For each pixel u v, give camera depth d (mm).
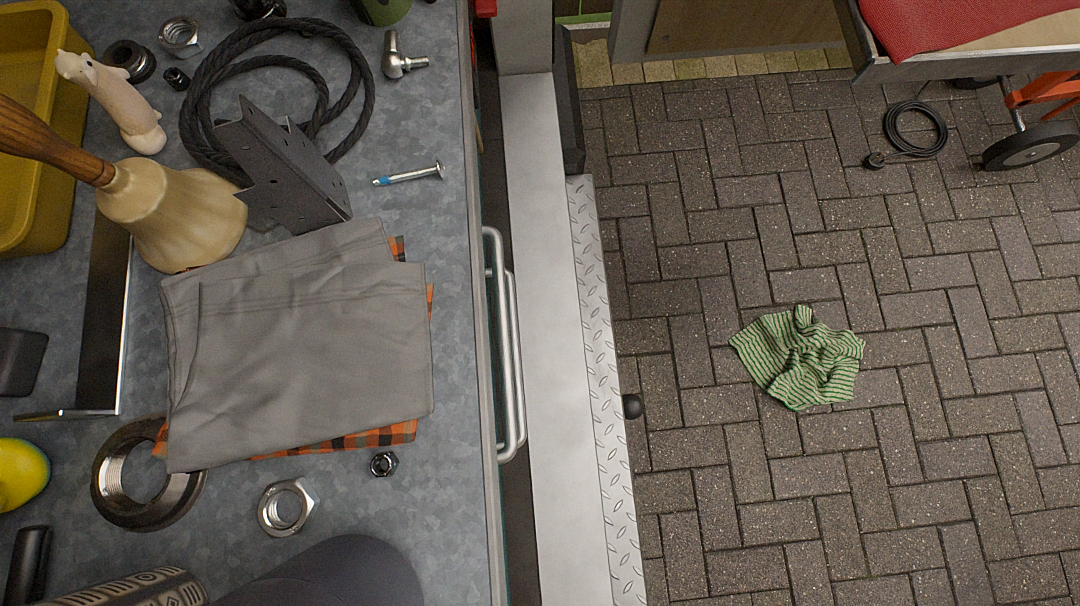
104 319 307
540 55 727
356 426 275
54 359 305
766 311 1259
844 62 1447
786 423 1190
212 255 313
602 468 778
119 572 274
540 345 655
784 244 1303
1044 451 1168
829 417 1192
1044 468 1161
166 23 355
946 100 1416
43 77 311
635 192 1344
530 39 693
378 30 365
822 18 708
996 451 1168
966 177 1352
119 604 221
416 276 311
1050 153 1257
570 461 618
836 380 1179
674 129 1391
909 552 1115
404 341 291
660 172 1358
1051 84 1188
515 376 566
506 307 441
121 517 268
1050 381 1210
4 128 201
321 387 282
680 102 1414
